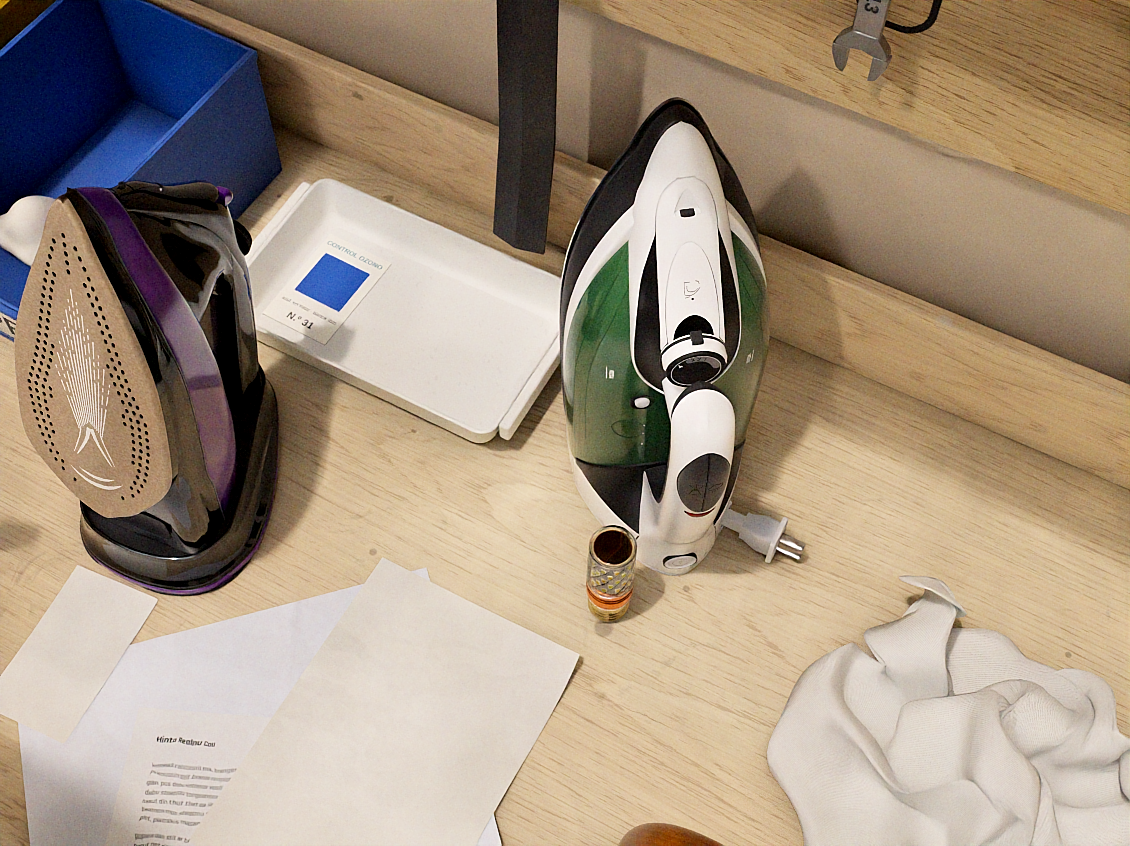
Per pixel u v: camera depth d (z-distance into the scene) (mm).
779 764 826
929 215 924
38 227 1006
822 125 909
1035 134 766
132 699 868
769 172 967
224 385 926
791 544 901
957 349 925
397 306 1022
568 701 870
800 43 798
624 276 764
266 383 952
